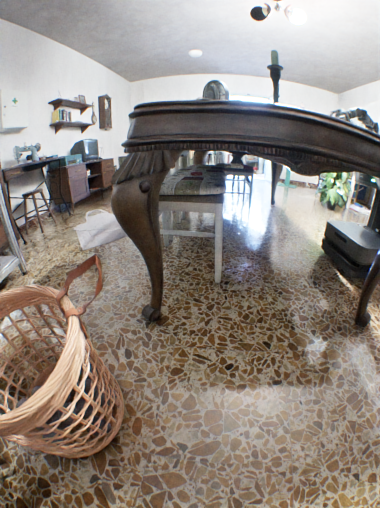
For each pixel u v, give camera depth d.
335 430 0.343
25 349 0.599
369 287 0.624
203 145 0.491
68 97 2.035
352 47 1.141
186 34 1.772
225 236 1.536
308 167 0.460
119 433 0.400
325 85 2.786
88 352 0.341
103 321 0.790
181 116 0.474
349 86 2.364
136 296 0.941
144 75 3.365
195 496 0.250
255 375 0.574
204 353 0.667
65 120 2.009
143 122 0.473
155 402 0.501
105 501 0.212
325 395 0.458
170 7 1.119
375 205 0.984
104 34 1.489
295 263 1.181
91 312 0.833
